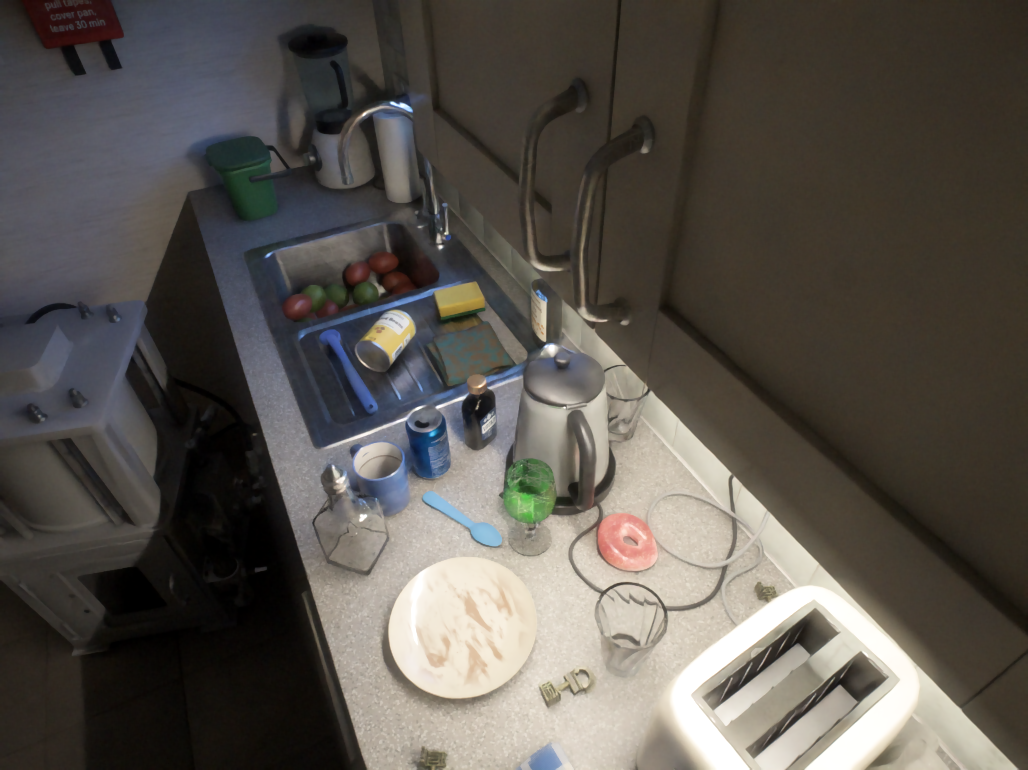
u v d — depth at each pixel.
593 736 0.787
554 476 0.978
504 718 0.804
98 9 1.482
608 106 0.402
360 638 0.883
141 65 1.620
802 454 0.349
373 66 1.872
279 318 1.403
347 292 1.695
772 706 0.625
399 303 1.439
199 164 1.821
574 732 0.791
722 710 0.691
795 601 0.704
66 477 1.424
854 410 0.316
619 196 0.424
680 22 0.324
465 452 1.118
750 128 0.316
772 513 0.390
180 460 1.673
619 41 0.371
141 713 1.695
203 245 1.964
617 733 0.789
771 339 0.352
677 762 0.629
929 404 0.278
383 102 1.337
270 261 1.604
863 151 0.266
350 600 0.924
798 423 0.351
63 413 1.303
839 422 0.328
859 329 0.298
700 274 0.388
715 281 0.378
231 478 1.832
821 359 0.325
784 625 0.683
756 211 0.331
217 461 1.781
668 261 0.404
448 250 1.585
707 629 0.880
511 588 0.915
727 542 0.977
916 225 0.257
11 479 1.389
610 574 0.943
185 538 1.636
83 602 1.655
